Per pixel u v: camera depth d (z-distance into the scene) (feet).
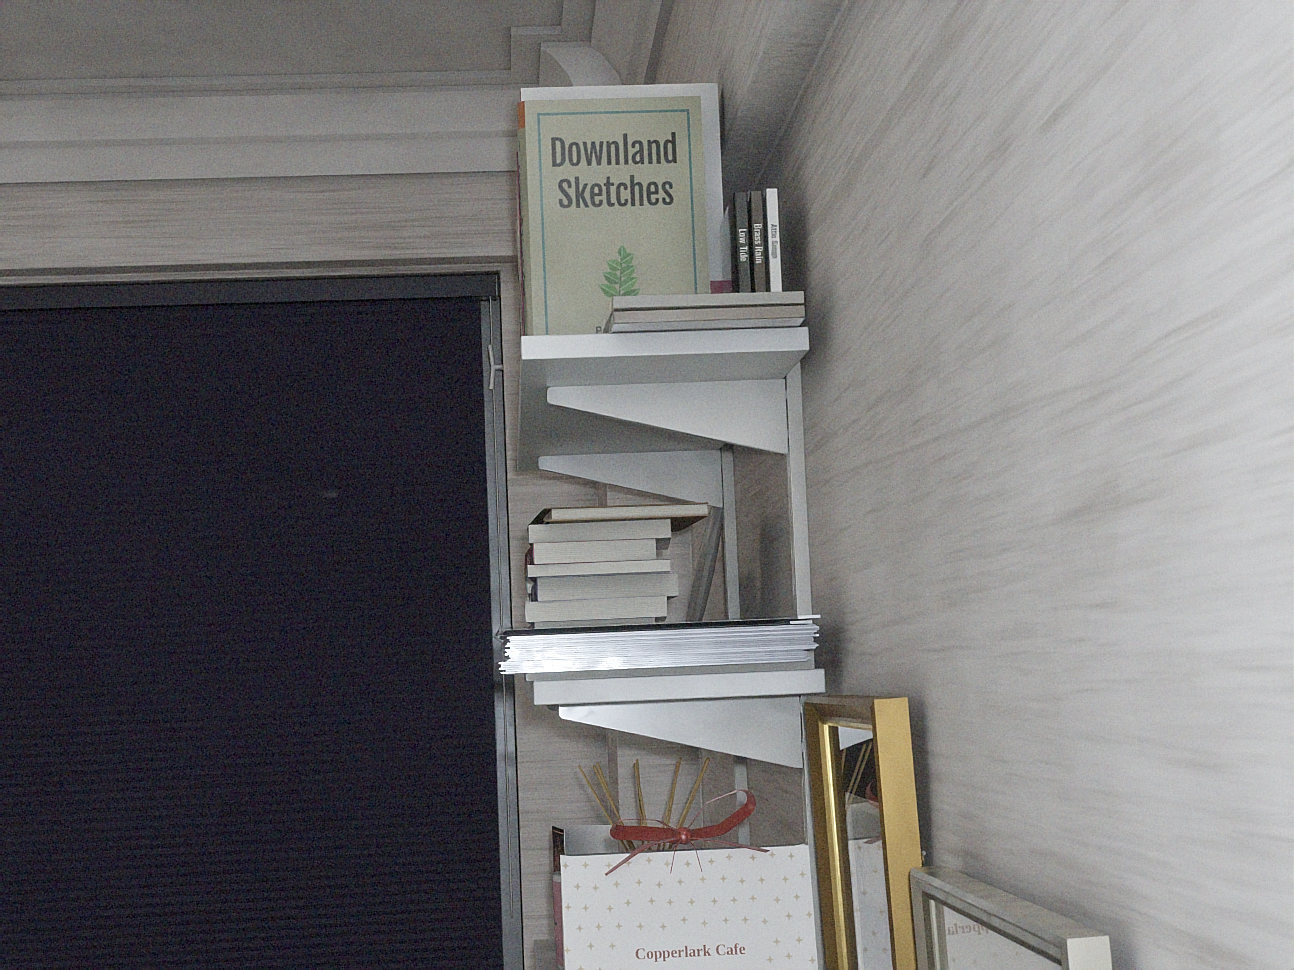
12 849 10.722
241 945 10.748
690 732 6.119
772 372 6.070
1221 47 2.560
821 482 5.875
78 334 10.943
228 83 10.427
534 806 10.769
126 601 10.857
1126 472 3.005
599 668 5.537
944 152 4.134
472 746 10.897
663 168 6.179
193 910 10.743
